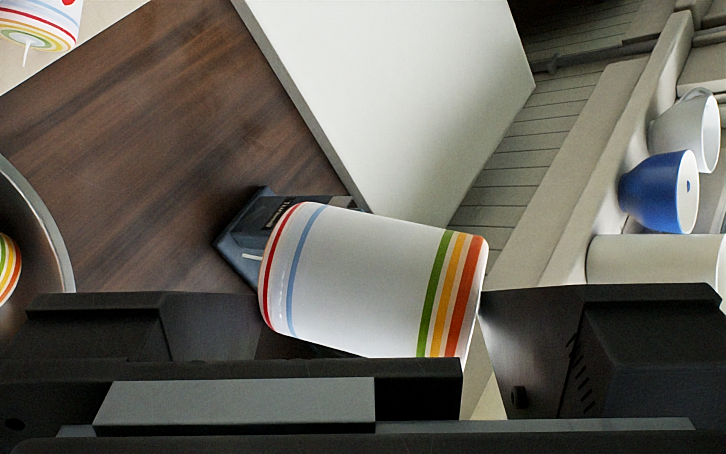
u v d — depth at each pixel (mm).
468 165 671
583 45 989
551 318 117
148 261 401
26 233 302
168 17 406
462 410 502
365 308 170
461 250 171
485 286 610
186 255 423
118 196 384
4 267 284
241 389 81
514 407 138
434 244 173
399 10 567
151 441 74
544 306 121
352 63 520
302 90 477
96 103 371
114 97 380
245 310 169
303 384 82
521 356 141
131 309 100
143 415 77
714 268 448
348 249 174
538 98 917
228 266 450
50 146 351
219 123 440
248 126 459
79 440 74
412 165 592
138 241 395
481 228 721
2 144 332
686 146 605
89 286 372
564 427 81
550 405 119
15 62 335
